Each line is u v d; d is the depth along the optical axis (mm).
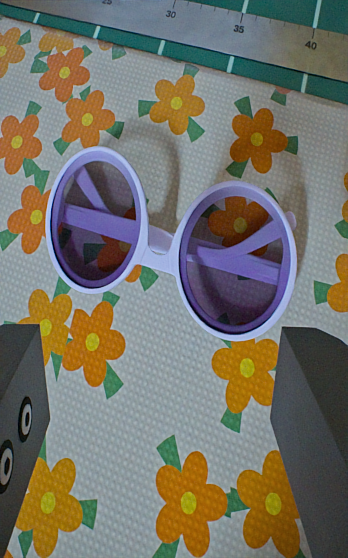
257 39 238
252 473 172
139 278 202
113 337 195
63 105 237
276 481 171
